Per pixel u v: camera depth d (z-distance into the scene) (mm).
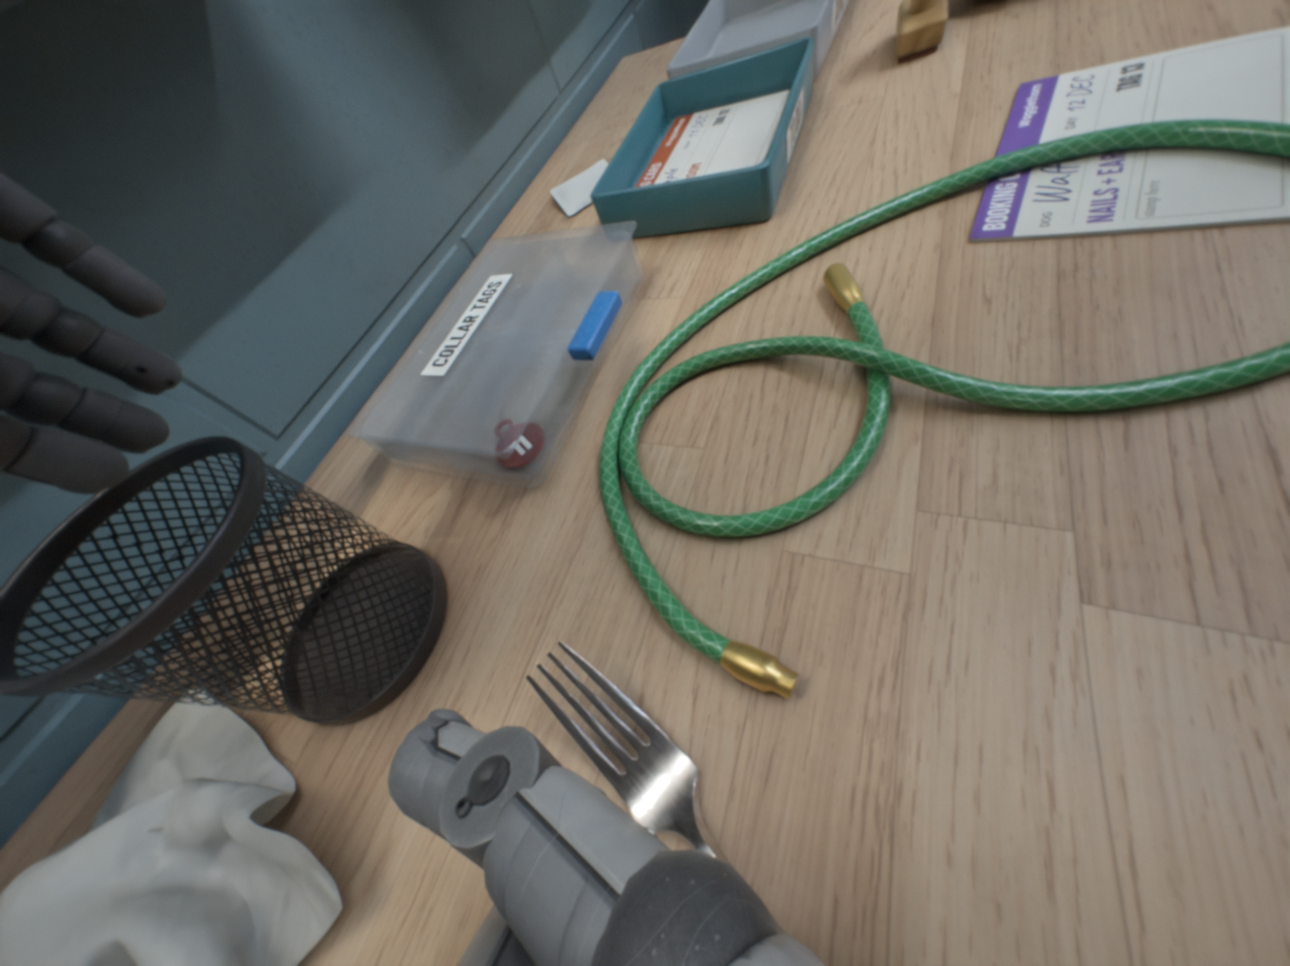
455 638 206
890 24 384
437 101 364
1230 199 200
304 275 297
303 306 298
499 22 408
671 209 308
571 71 497
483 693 188
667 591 178
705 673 166
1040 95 274
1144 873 115
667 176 351
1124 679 133
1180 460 157
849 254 258
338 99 304
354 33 309
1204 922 110
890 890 125
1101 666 135
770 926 51
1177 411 165
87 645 239
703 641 162
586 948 50
